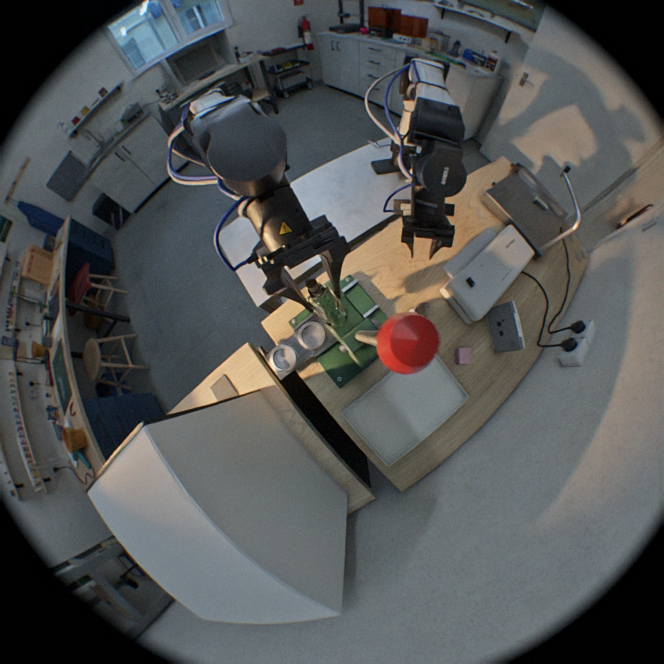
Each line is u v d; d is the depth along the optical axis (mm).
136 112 819
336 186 657
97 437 621
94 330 1473
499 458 345
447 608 102
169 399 1337
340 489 506
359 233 622
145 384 1367
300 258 195
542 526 135
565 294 524
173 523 164
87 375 924
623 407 145
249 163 120
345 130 1672
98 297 1516
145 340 1428
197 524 165
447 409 498
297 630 127
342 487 525
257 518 227
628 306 236
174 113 1069
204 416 311
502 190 543
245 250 635
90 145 792
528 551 115
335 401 521
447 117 198
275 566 166
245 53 990
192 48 661
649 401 91
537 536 127
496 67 660
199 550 156
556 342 475
